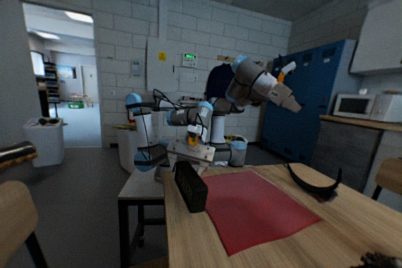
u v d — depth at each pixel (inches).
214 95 114.78
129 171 76.60
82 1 86.12
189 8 101.11
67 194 59.25
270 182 23.40
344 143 66.70
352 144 64.04
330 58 77.18
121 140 77.00
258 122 136.49
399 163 28.17
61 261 37.36
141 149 24.72
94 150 100.82
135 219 50.35
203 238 13.55
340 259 12.85
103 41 92.61
